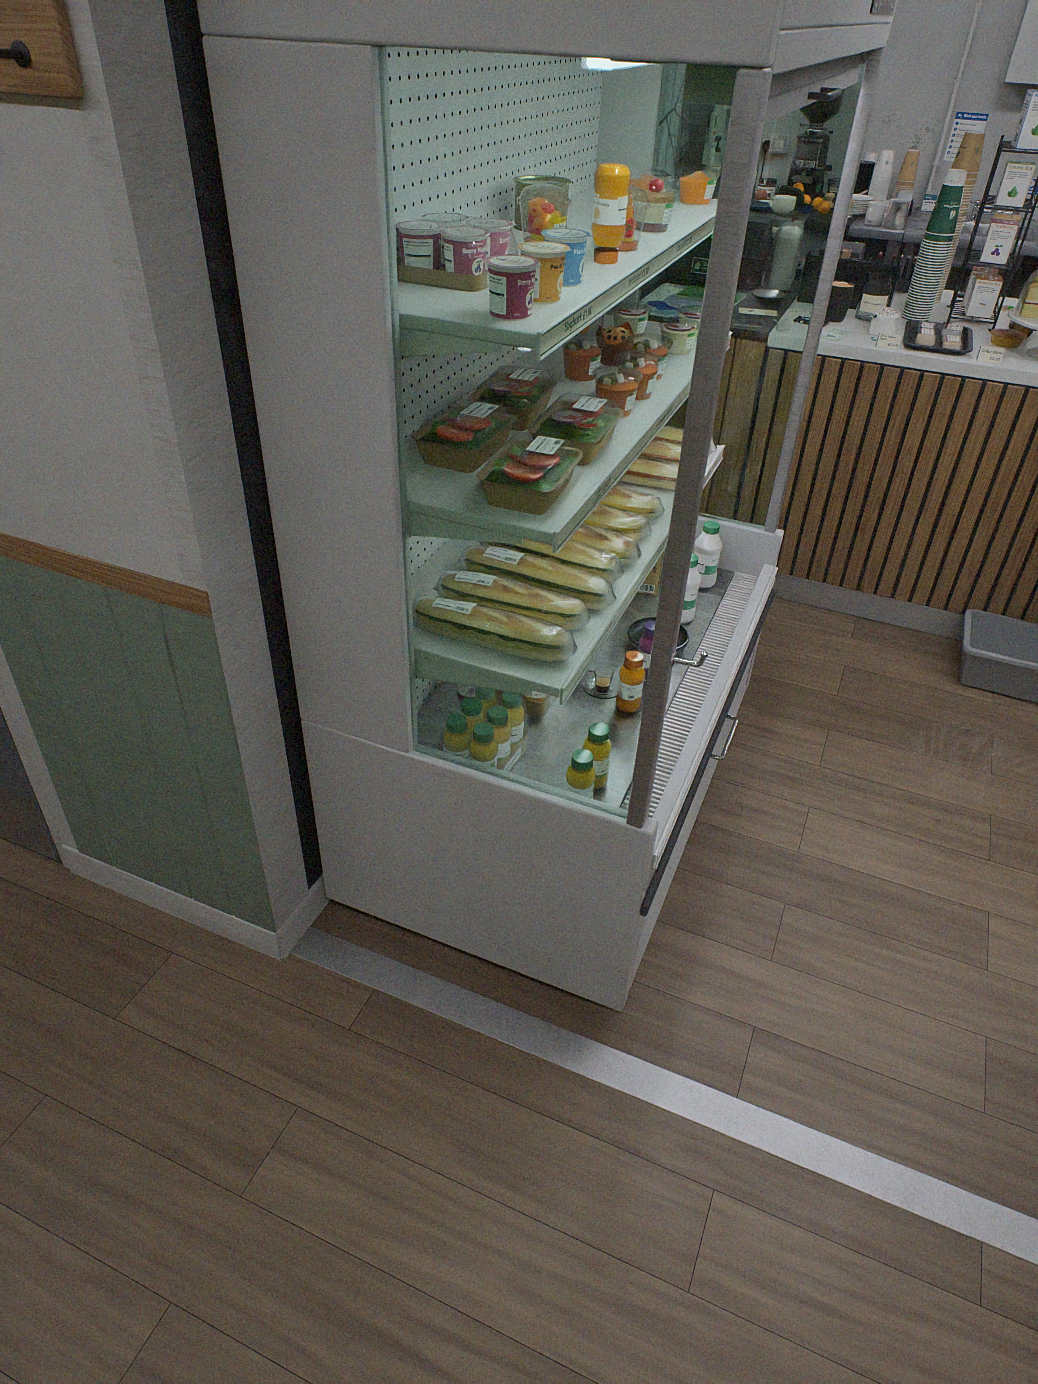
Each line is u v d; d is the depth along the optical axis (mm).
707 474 2234
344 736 1729
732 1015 1932
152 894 2078
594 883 1672
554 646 1531
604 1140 1712
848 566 3118
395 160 1365
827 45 1184
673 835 1793
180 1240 1553
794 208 4523
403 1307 1484
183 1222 1576
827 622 3181
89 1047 1829
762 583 2402
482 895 1829
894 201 4220
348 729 1713
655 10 909
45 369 1315
